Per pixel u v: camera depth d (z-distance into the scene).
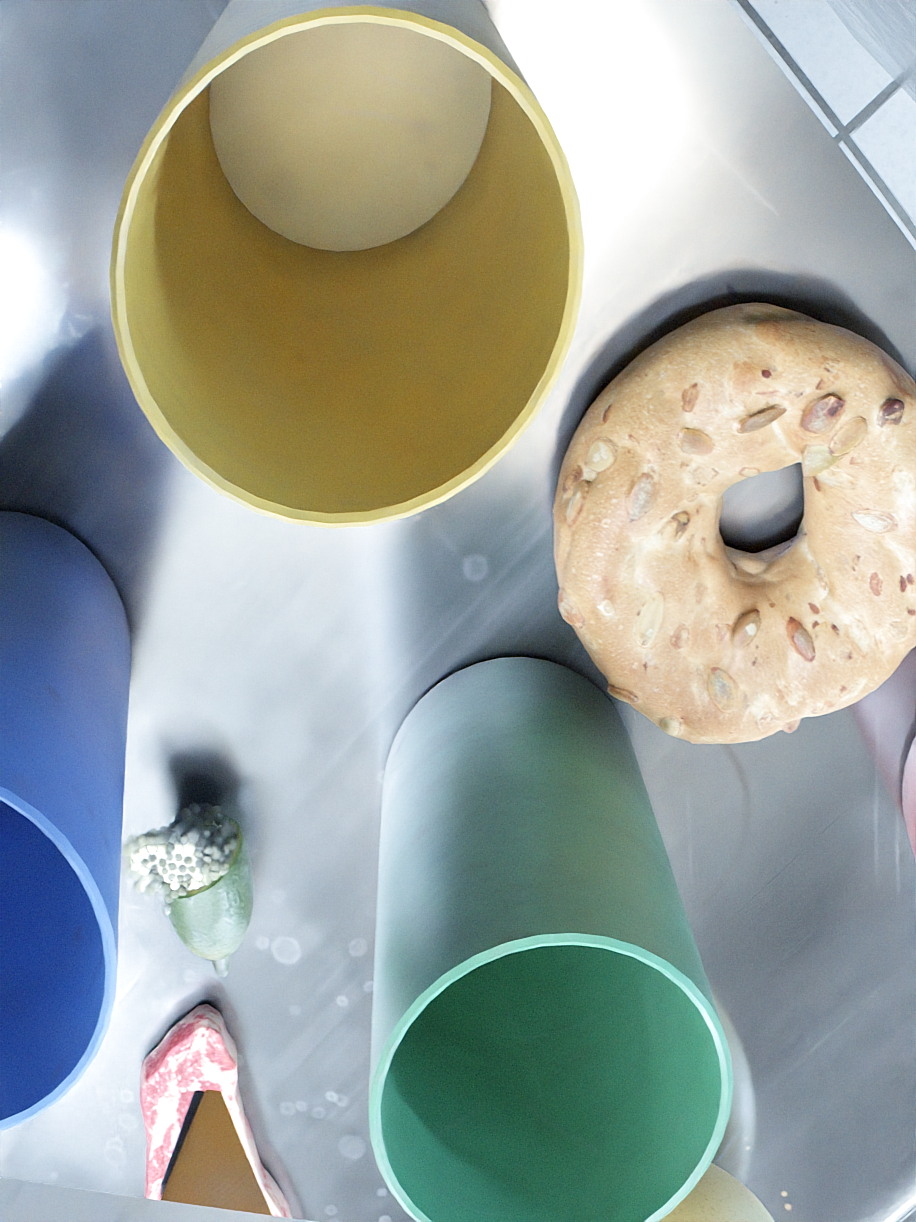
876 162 1.202
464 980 0.406
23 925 0.352
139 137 0.305
